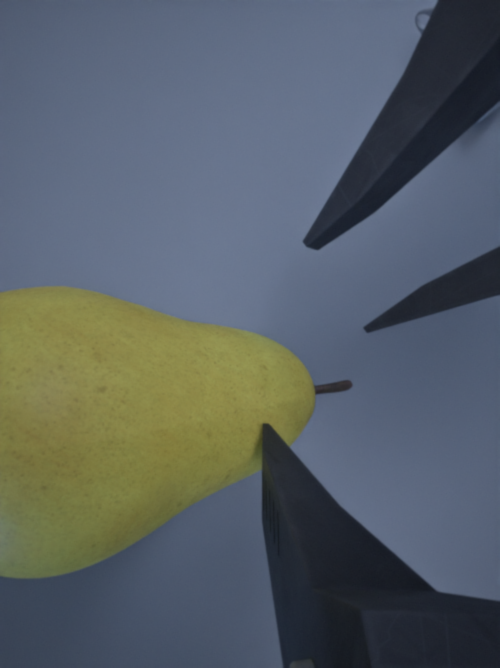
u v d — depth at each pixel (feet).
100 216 0.818
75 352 0.330
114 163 0.844
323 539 0.258
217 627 0.677
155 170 0.845
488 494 0.742
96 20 0.914
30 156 0.838
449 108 0.329
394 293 0.813
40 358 0.317
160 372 0.359
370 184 0.342
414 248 0.836
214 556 0.699
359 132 0.886
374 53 0.931
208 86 0.892
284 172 0.858
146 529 0.375
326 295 0.806
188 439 0.364
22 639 0.661
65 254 0.798
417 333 0.798
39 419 0.305
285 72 0.909
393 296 0.812
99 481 0.325
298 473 0.324
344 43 0.933
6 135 0.845
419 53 0.314
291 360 0.444
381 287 0.815
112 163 0.843
